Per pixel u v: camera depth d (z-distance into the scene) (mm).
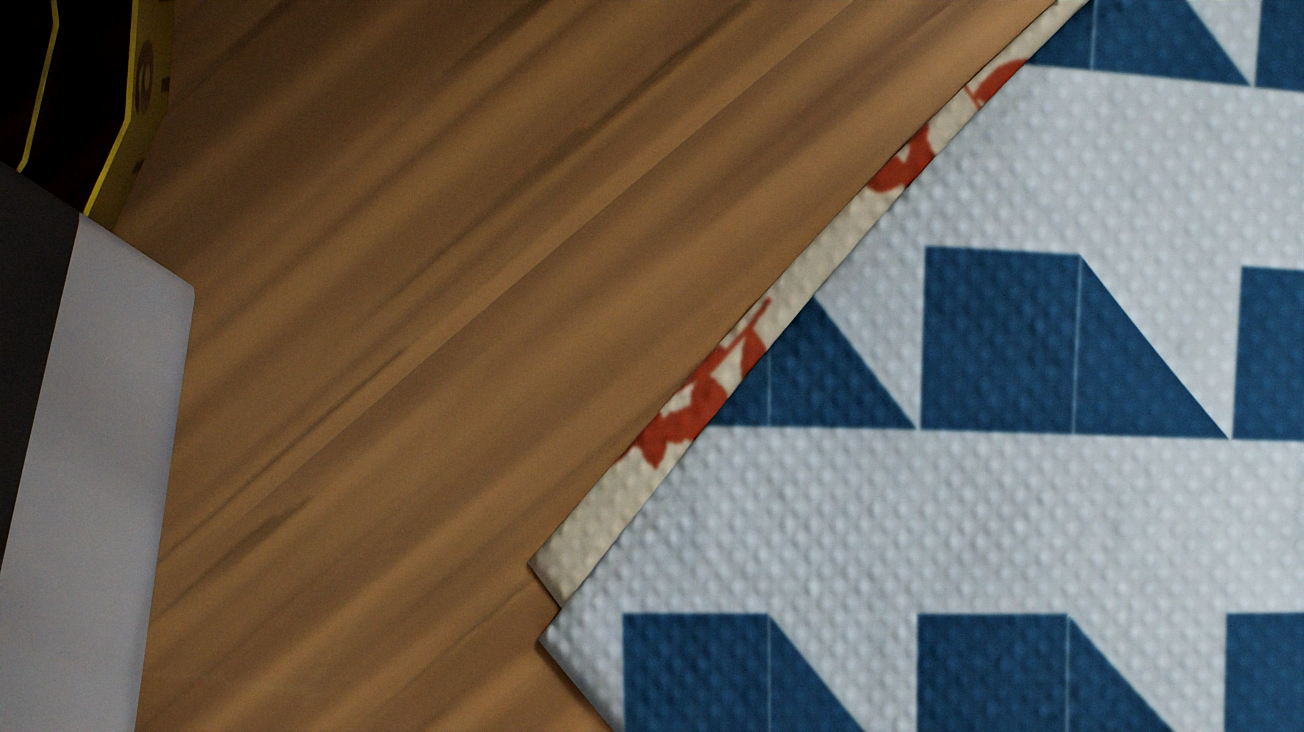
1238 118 212
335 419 215
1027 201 213
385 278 213
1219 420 218
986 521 219
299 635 219
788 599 219
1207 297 215
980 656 221
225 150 210
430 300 213
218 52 208
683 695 221
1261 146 213
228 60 208
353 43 208
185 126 209
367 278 212
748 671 220
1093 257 214
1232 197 213
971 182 212
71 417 56
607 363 215
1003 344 215
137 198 210
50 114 197
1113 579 220
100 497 55
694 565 218
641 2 209
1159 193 213
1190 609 221
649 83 210
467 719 221
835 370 215
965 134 211
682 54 210
